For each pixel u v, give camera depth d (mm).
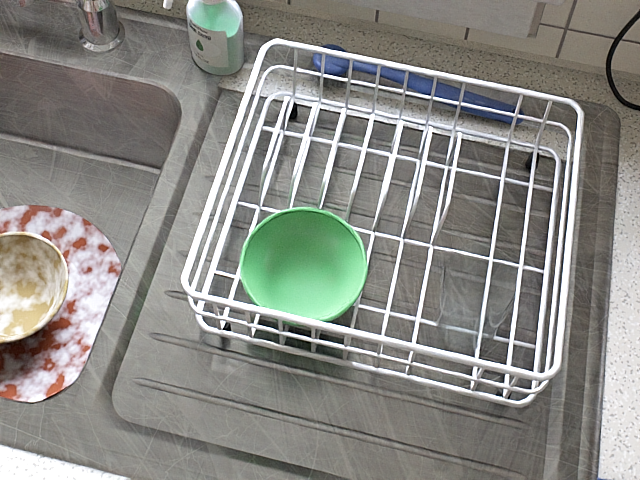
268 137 1168
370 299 1049
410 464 949
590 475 940
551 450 958
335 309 982
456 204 1121
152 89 1212
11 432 949
